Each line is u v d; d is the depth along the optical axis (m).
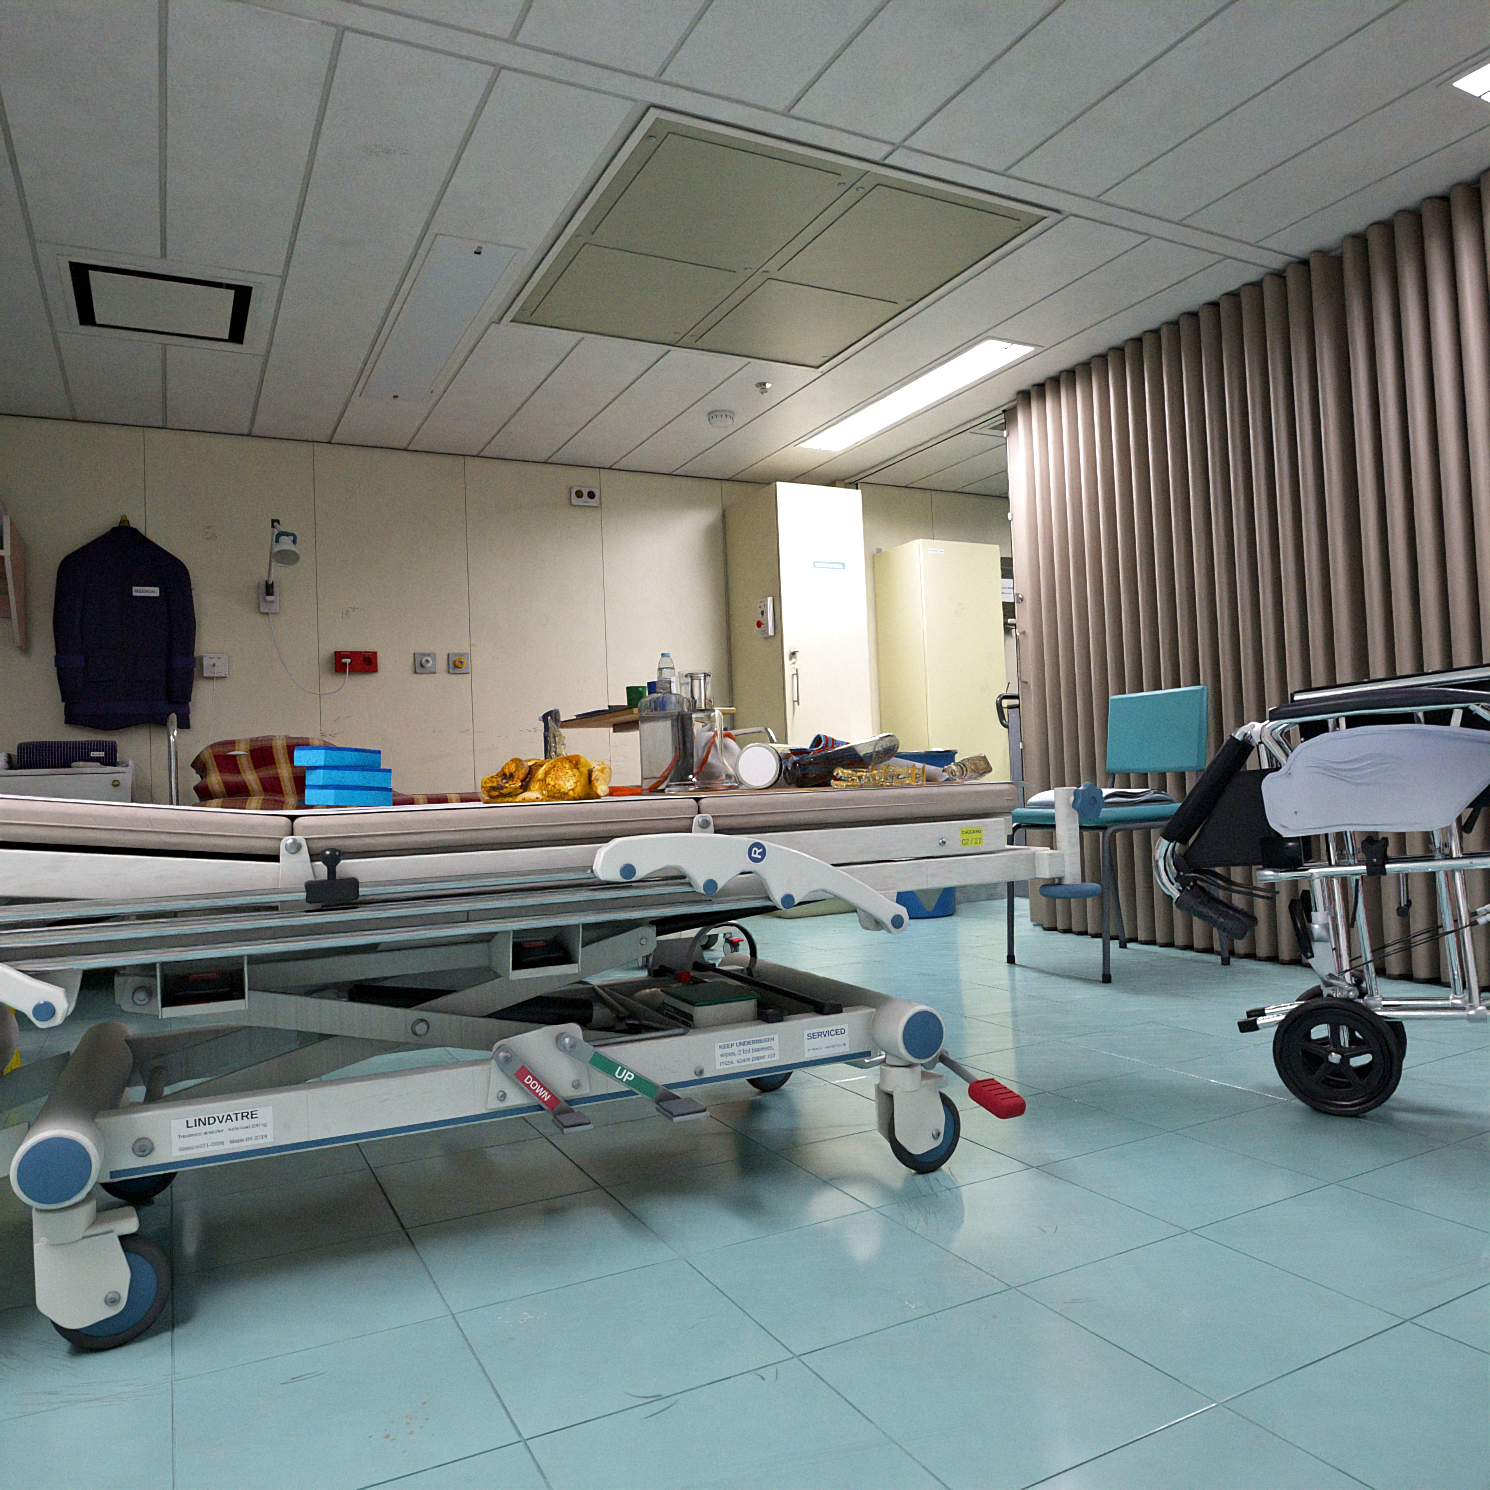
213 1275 1.425
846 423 4.541
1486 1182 1.551
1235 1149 1.741
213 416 4.134
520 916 1.389
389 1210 1.635
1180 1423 1.019
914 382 4.092
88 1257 1.215
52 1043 2.868
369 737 4.539
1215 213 2.902
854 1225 1.515
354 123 2.357
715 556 5.296
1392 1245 1.368
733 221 2.852
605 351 3.688
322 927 1.311
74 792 3.546
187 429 4.263
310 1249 1.501
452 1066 1.443
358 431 4.387
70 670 3.976
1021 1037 2.540
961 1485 0.945
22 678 3.991
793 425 4.552
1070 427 4.015
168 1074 1.624
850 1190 1.644
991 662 5.298
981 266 3.157
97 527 4.121
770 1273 1.377
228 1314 1.315
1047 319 3.566
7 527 3.632
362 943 1.305
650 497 5.156
